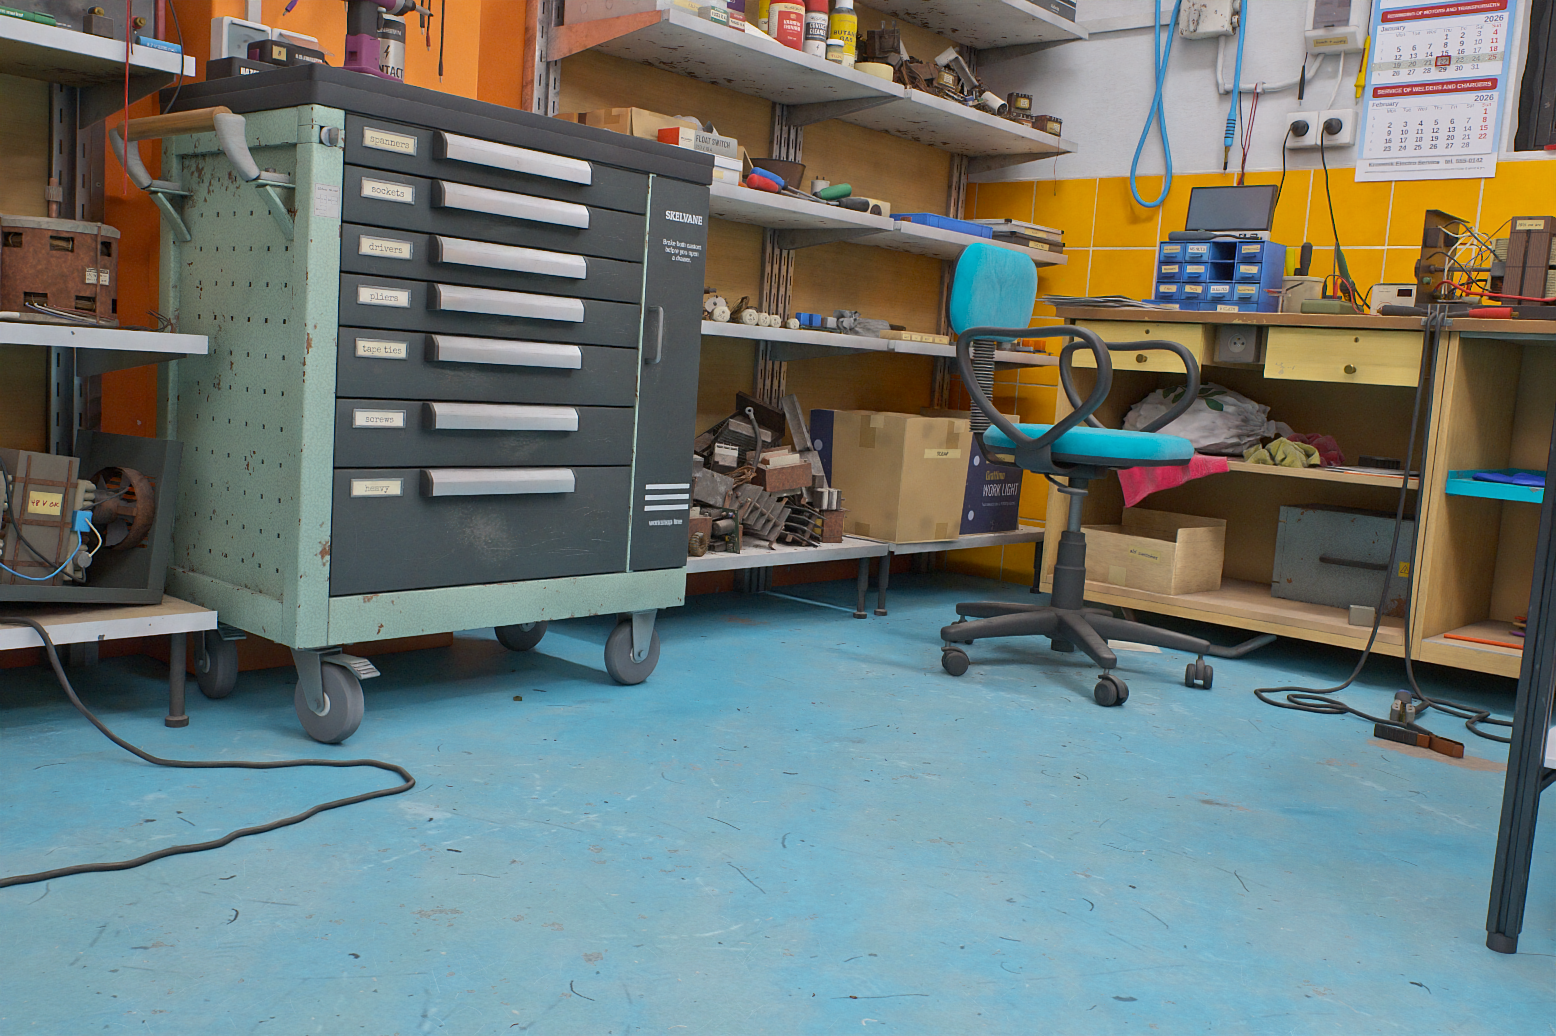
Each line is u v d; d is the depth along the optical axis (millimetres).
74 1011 1221
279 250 2006
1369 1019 1387
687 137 2871
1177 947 1534
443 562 2163
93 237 2011
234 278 2097
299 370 1956
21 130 2263
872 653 3029
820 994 1357
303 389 1951
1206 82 3780
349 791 1864
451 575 2178
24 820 1673
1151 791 2128
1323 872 1814
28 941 1351
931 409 4104
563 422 2271
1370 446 3467
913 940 1502
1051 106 4097
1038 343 4006
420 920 1464
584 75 3108
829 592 3822
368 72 2064
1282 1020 1371
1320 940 1583
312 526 1985
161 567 2112
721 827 1824
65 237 1997
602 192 2306
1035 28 3874
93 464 2198
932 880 1686
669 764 2092
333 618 2030
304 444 1960
